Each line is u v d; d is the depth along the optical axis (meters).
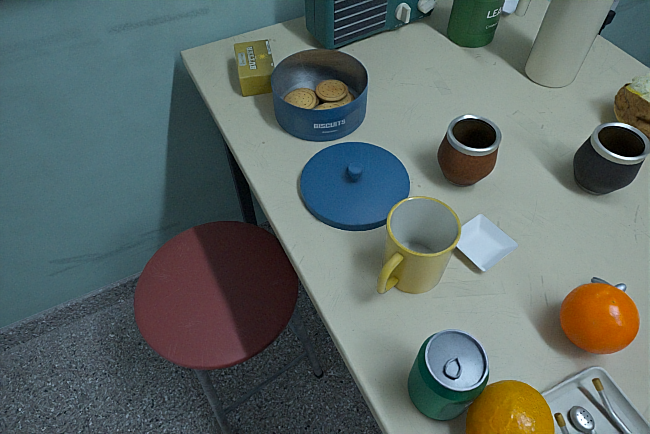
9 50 0.768
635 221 0.632
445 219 0.544
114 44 0.839
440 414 0.455
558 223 0.631
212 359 0.813
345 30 0.837
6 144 0.881
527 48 0.867
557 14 0.713
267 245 0.950
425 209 0.553
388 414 0.488
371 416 1.185
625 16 1.536
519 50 0.864
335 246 0.613
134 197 1.124
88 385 1.237
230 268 0.921
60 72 0.831
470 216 0.639
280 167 0.696
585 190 0.659
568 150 0.712
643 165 0.692
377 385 0.506
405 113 0.764
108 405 1.206
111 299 1.346
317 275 0.587
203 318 0.858
